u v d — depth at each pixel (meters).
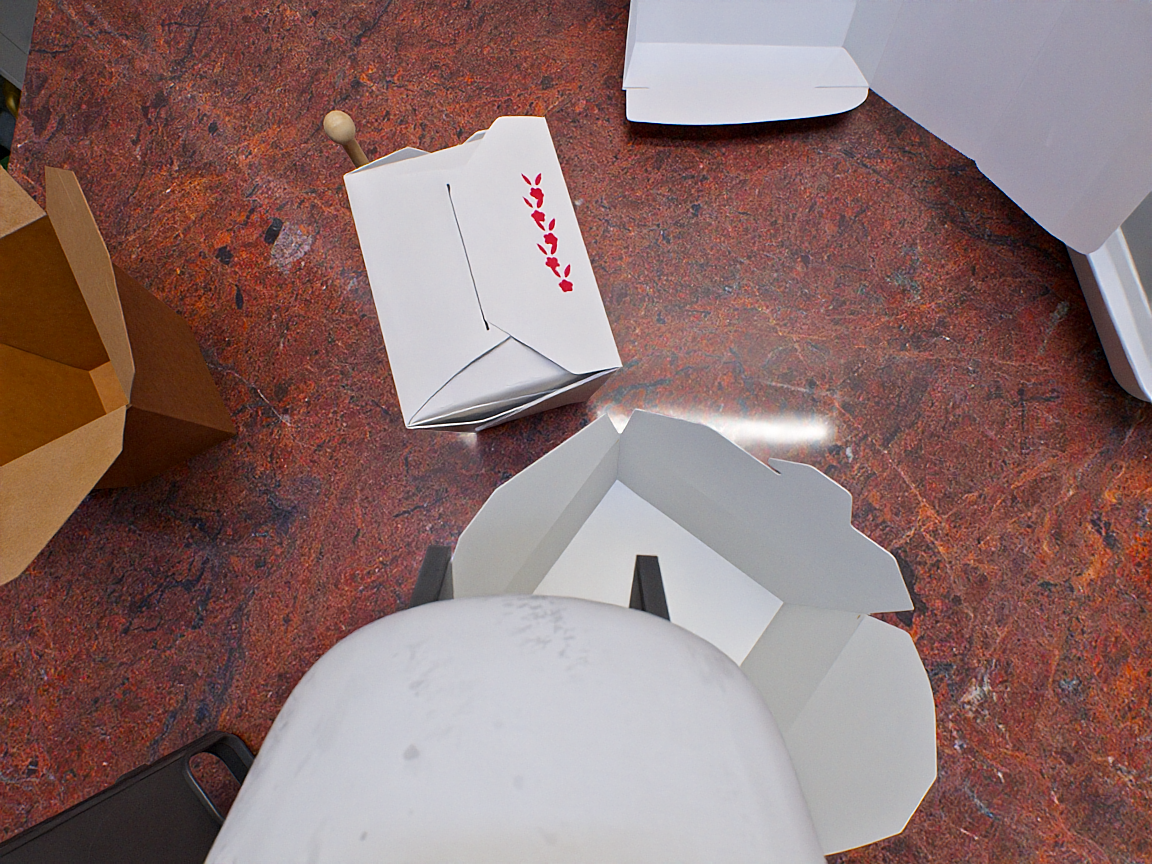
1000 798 0.295
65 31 0.376
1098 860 0.289
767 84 0.341
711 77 0.345
